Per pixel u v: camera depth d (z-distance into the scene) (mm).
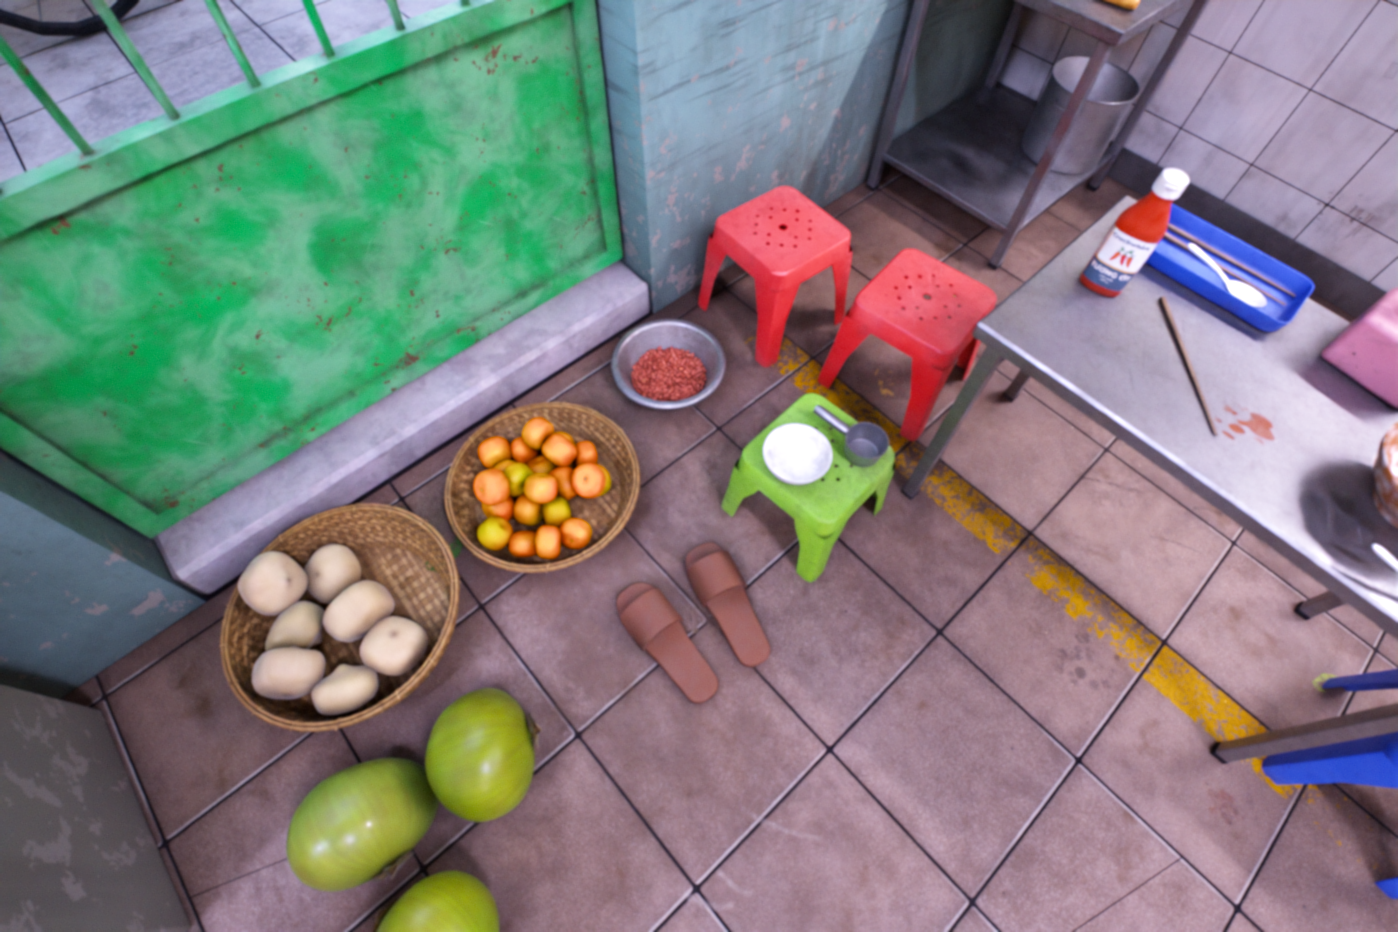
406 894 847
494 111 1062
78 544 936
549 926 946
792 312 1581
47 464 918
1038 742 1088
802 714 1108
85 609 1016
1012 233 1568
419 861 988
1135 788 1051
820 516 1077
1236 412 827
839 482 1110
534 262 1345
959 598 1217
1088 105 1534
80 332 854
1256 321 895
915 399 1311
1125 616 1201
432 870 980
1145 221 826
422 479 1330
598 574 1231
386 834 883
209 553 1135
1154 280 950
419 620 1177
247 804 1020
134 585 1053
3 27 2103
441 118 1009
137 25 2097
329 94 863
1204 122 1632
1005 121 1810
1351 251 1548
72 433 931
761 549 1262
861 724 1100
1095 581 1237
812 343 1531
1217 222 1736
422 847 995
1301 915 957
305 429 1204
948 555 1261
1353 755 924
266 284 992
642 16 1008
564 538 1209
